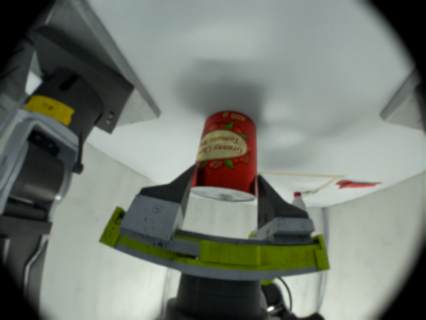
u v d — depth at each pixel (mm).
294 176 323
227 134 145
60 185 86
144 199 87
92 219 348
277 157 250
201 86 135
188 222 963
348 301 262
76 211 296
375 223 295
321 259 68
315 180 323
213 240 85
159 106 172
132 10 59
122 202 496
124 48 92
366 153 160
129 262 488
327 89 98
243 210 905
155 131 235
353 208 460
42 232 63
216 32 79
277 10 53
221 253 57
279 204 99
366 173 221
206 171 132
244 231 835
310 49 71
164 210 83
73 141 100
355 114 108
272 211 94
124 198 507
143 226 73
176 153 311
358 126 120
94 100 114
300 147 203
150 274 615
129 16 63
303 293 519
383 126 98
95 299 266
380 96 71
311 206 734
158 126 219
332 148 181
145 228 72
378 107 82
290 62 89
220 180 122
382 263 195
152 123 212
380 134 111
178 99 157
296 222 83
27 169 51
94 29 59
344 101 101
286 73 100
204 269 53
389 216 231
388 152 132
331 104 112
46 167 71
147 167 466
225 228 876
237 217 888
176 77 127
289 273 65
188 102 160
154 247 73
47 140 89
